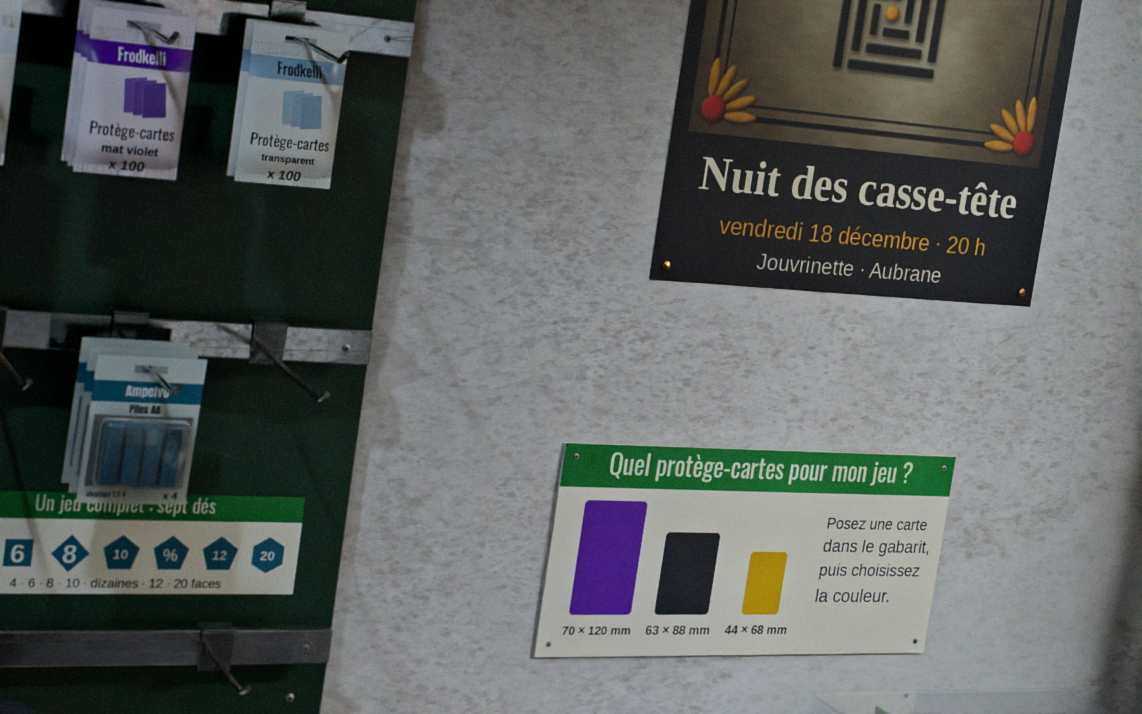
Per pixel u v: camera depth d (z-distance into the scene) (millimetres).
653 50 2245
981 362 2481
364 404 2175
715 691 2404
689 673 2386
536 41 2189
